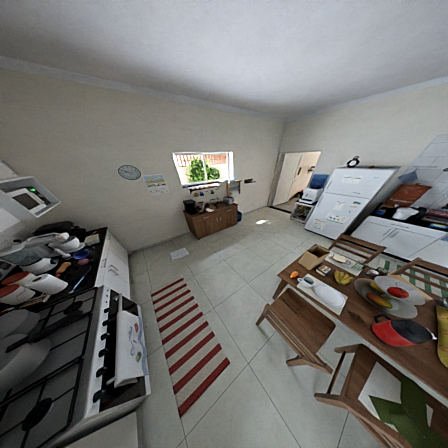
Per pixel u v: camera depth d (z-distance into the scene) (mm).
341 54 1016
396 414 637
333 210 2233
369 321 804
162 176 1970
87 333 713
